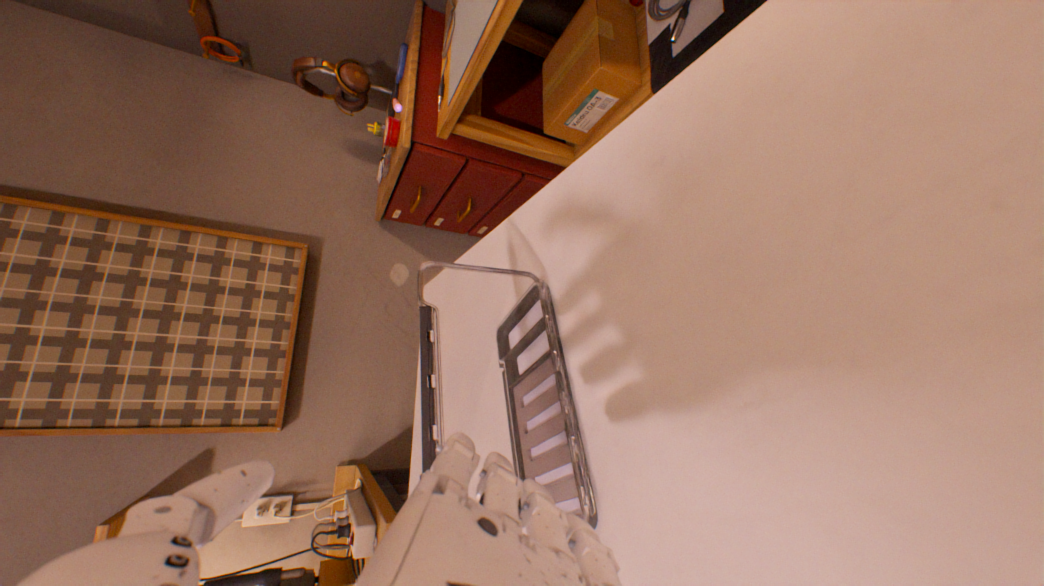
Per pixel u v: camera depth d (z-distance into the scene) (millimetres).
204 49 1235
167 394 1052
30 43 1103
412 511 93
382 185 1299
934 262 123
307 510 1192
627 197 258
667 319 217
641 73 890
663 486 206
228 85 1305
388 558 74
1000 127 114
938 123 126
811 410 149
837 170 150
